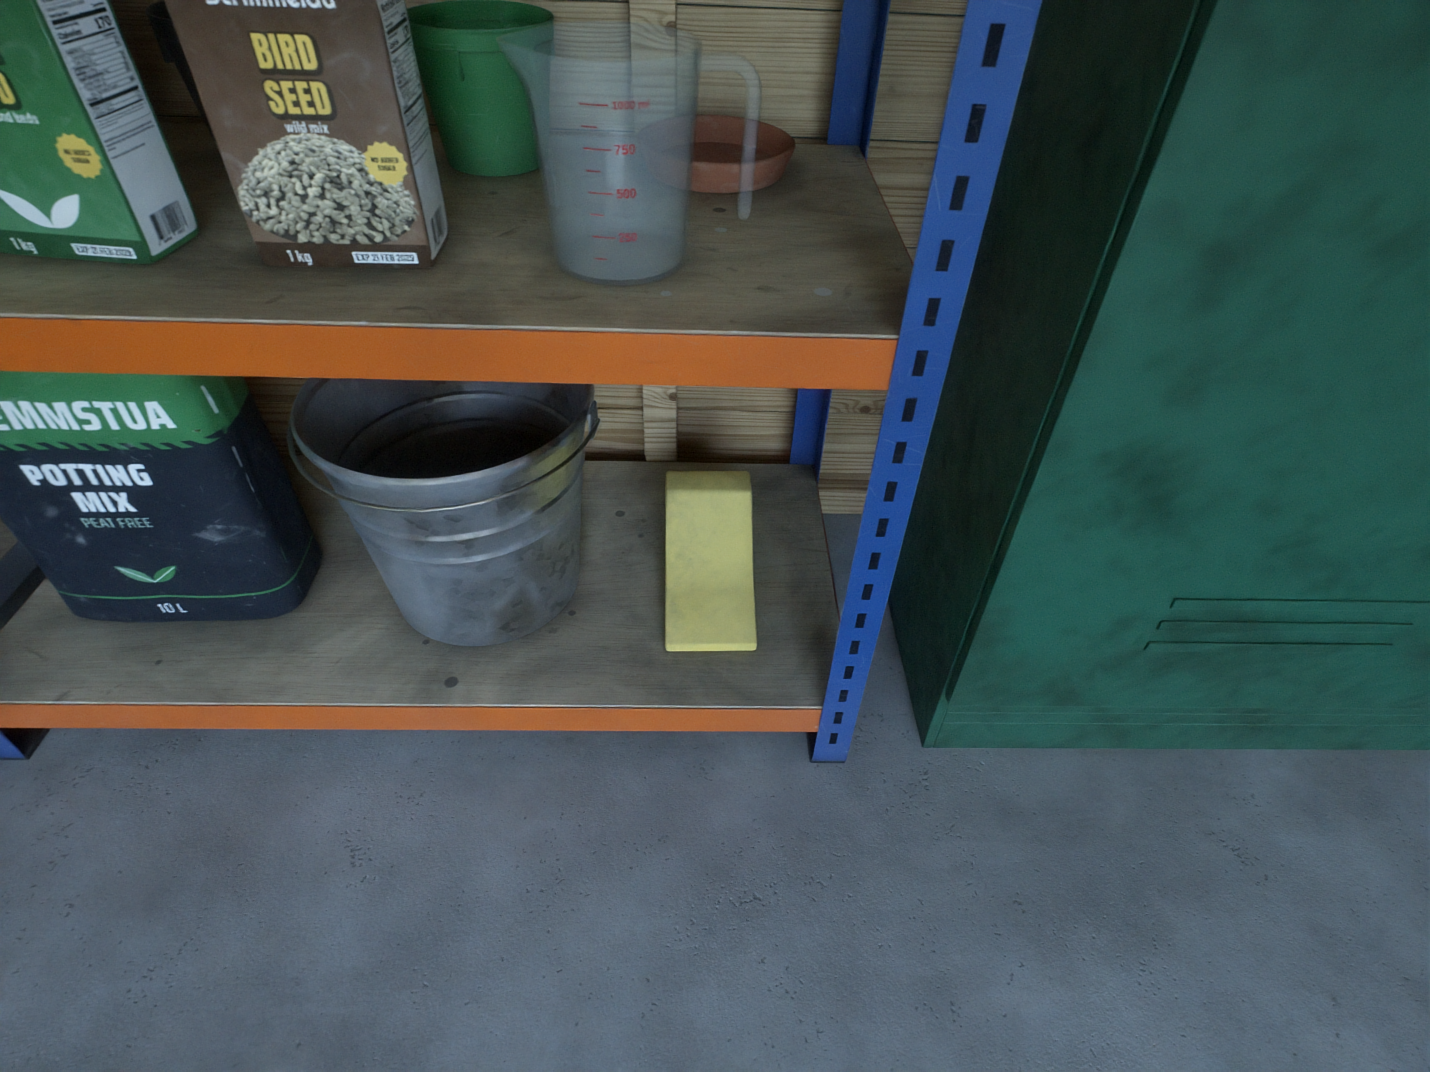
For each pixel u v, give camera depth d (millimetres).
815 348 541
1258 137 456
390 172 539
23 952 715
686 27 815
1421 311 531
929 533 889
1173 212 484
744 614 884
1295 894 797
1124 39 497
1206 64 430
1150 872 808
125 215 549
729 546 912
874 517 642
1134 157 483
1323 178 472
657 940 742
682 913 761
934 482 873
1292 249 501
